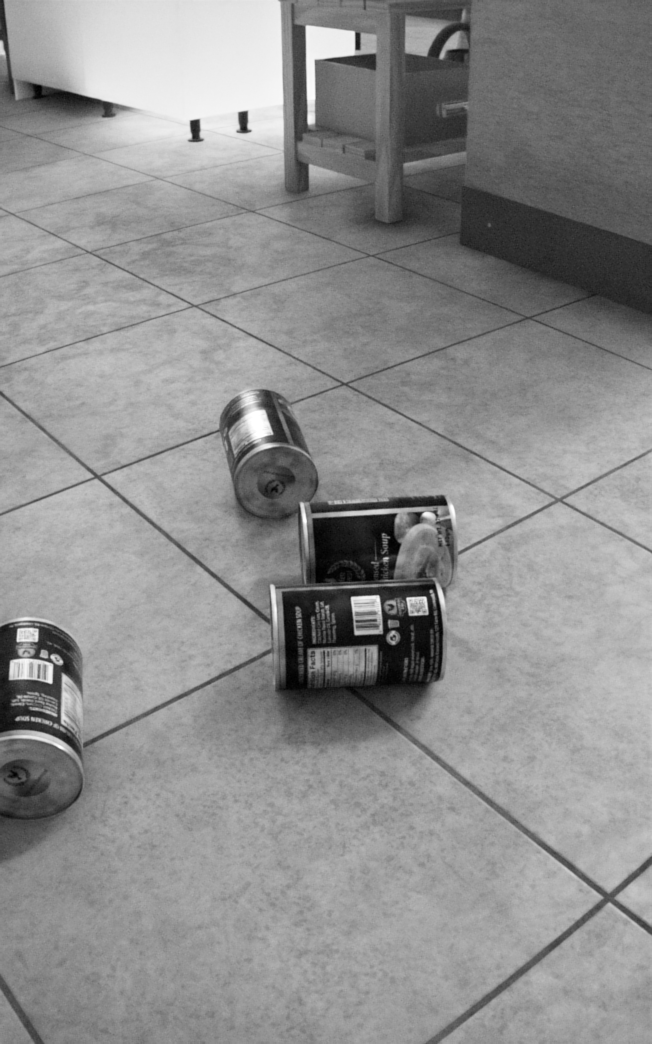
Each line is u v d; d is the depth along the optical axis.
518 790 0.686
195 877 0.630
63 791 0.660
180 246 1.654
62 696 0.678
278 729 0.741
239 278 1.518
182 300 1.448
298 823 0.667
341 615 0.732
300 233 1.697
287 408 1.014
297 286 1.484
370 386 1.204
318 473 1.040
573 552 0.918
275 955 0.581
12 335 1.363
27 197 1.960
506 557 0.914
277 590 0.749
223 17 2.149
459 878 0.626
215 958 0.579
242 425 0.976
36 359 1.292
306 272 1.534
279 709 0.759
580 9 1.279
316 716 0.752
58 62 2.632
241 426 0.976
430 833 0.657
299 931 0.595
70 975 0.568
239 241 1.667
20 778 0.648
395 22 1.550
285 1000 0.555
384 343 1.307
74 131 2.481
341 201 1.857
